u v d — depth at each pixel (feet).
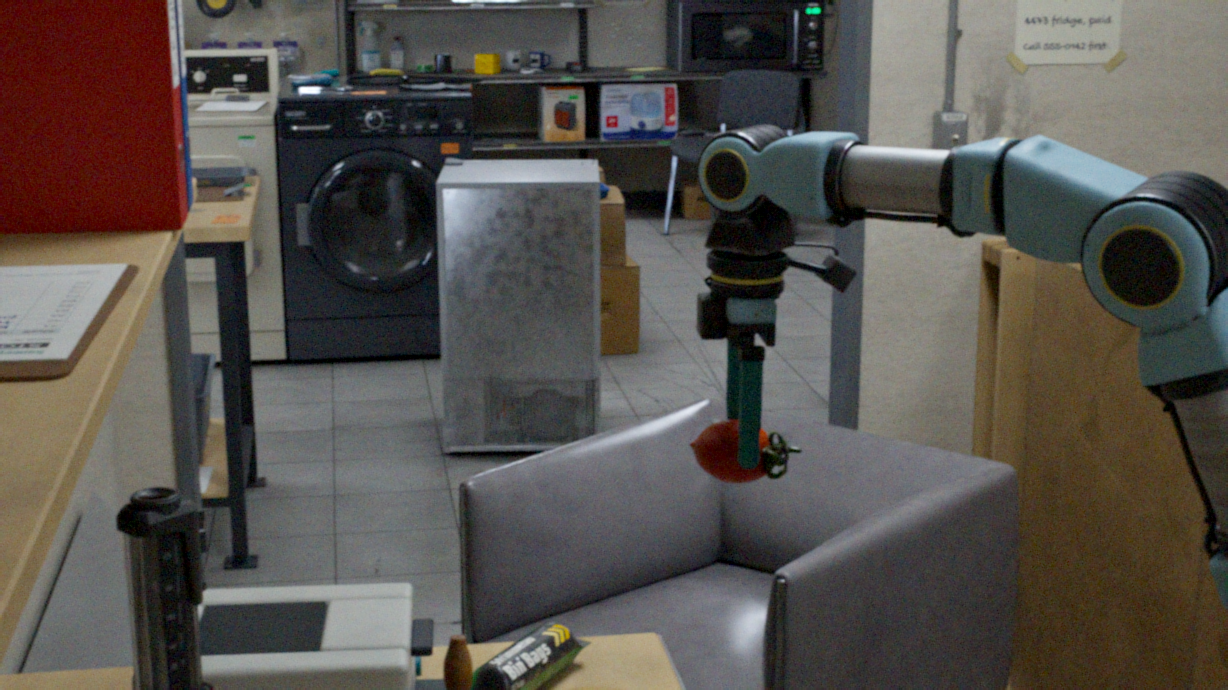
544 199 17.506
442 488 17.207
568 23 31.257
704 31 31.465
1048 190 4.352
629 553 10.477
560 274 17.705
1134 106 11.828
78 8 4.659
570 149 31.832
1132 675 10.099
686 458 10.936
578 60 31.450
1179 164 11.985
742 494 10.922
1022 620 11.522
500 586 10.100
